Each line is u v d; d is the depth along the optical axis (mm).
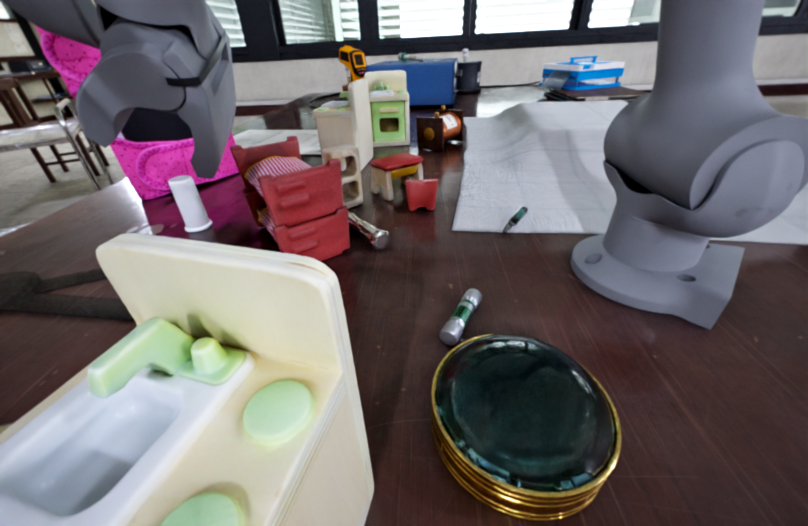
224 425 90
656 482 157
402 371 217
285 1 4441
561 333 238
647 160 230
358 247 351
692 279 244
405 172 448
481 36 2026
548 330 241
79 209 475
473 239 354
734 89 191
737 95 190
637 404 190
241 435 88
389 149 666
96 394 84
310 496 91
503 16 2894
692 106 201
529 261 315
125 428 100
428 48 2077
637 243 254
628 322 244
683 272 249
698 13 181
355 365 222
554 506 138
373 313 264
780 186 183
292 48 2126
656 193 240
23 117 3313
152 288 108
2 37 6294
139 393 104
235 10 3186
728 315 245
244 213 437
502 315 256
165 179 491
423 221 394
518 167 518
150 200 492
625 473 161
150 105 251
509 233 361
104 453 94
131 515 73
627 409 188
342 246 337
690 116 202
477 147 643
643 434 176
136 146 458
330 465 102
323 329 94
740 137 181
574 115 640
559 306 261
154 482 77
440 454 170
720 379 201
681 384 200
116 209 469
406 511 152
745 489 153
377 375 215
